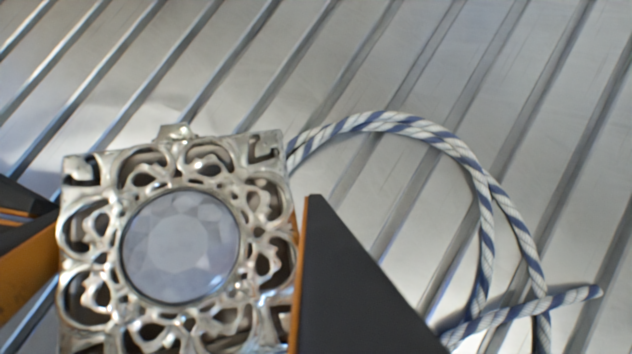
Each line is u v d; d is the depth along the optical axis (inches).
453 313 8.03
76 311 3.18
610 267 8.32
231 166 4.46
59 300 3.01
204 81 9.98
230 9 10.57
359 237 8.59
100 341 2.97
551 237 8.35
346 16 10.26
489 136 9.06
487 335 8.29
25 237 3.15
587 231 8.32
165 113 9.79
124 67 10.25
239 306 3.18
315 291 2.27
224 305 3.17
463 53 9.73
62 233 3.20
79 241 3.40
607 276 8.25
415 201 8.77
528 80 9.40
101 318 3.59
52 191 9.38
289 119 9.52
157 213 3.22
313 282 2.36
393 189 8.85
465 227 8.97
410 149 9.10
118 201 3.35
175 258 3.09
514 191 8.66
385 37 10.00
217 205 3.38
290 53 10.07
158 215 3.21
